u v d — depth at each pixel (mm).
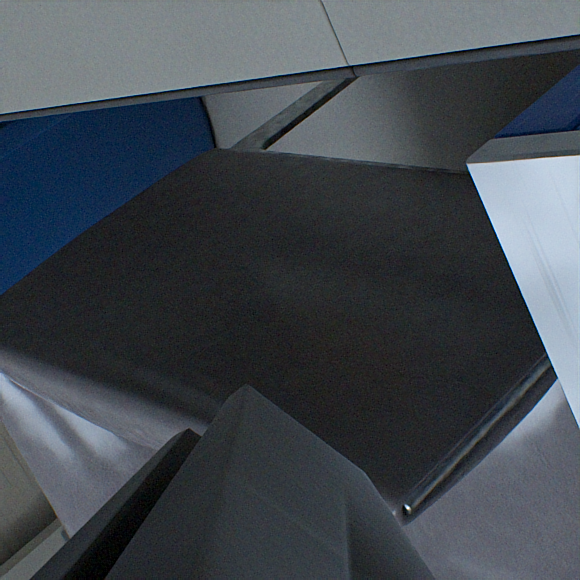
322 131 1883
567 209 378
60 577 60
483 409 918
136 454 1385
